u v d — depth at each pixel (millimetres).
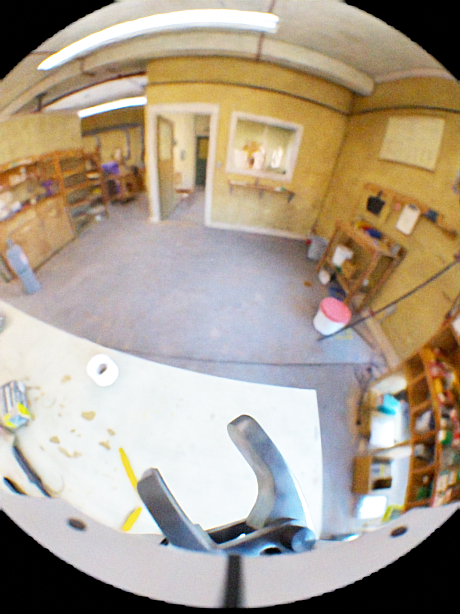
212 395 397
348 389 1253
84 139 4468
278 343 1558
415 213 1169
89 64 887
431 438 478
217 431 337
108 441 276
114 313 1568
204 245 2814
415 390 806
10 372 296
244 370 1329
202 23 488
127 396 361
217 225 3436
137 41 824
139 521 168
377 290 1766
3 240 1258
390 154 1354
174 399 377
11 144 932
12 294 1464
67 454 223
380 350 1586
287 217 3302
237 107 2039
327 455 875
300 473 274
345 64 1011
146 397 369
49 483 153
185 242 2826
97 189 3914
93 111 2591
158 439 305
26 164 1362
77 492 170
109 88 2229
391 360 1419
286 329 1693
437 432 430
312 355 1491
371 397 1086
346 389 1253
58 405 295
